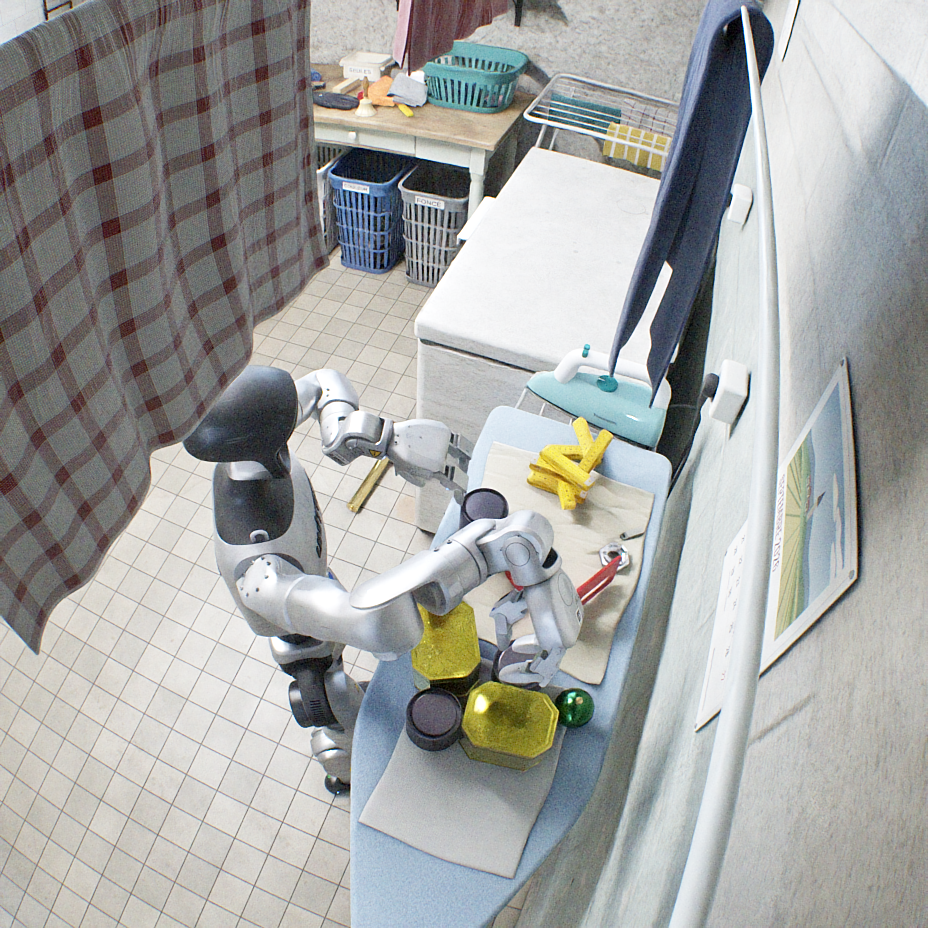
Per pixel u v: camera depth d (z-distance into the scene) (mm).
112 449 369
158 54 292
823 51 911
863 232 606
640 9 2138
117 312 349
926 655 316
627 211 1871
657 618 1255
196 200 384
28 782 1523
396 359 2632
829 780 375
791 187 1031
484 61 2522
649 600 1425
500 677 784
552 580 734
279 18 358
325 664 1172
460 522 1121
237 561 806
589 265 1678
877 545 431
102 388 341
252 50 360
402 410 2475
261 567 779
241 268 449
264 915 1425
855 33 710
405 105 2359
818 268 771
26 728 1622
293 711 1117
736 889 436
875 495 459
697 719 726
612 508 1190
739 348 1235
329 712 1119
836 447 558
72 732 1646
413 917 766
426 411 1713
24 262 254
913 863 242
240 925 1398
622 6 2152
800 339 804
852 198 661
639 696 1151
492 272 1624
